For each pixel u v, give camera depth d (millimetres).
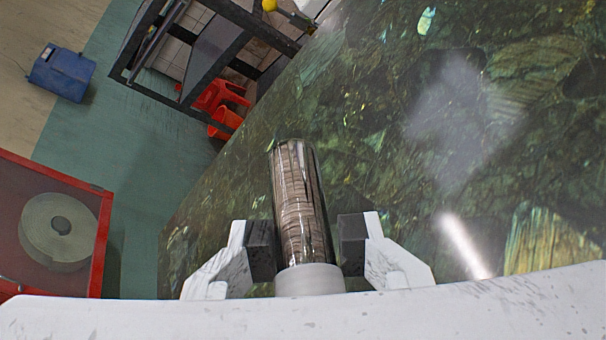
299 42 2291
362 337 90
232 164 782
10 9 2235
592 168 274
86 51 2546
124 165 2073
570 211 278
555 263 274
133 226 1831
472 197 356
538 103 332
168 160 2362
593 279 95
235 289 133
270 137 701
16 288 1038
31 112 1830
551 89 325
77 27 2670
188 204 888
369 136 501
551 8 348
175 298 769
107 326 94
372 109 515
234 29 1749
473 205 352
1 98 1731
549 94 326
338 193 507
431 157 412
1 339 88
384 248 128
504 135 351
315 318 95
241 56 3088
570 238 271
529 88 345
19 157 1368
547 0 355
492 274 313
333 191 516
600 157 271
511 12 389
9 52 1980
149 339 91
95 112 2196
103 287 1493
